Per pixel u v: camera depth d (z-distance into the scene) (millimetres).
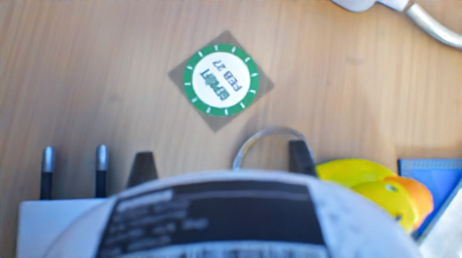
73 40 150
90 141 143
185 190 61
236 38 152
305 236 52
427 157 144
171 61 149
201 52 150
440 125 146
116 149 143
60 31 151
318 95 148
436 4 156
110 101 146
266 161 143
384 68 150
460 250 131
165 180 67
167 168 142
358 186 106
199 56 149
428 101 148
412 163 141
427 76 150
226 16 153
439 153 144
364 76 150
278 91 148
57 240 66
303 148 92
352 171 123
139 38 151
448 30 147
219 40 151
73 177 141
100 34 151
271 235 52
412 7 146
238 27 153
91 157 142
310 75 149
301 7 155
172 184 64
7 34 150
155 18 153
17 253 125
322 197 61
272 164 143
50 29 151
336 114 147
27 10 152
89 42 150
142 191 64
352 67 150
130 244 53
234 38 152
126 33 151
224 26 153
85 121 145
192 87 147
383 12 155
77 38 151
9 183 140
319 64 150
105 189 133
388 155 144
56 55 149
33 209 125
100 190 131
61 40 150
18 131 143
